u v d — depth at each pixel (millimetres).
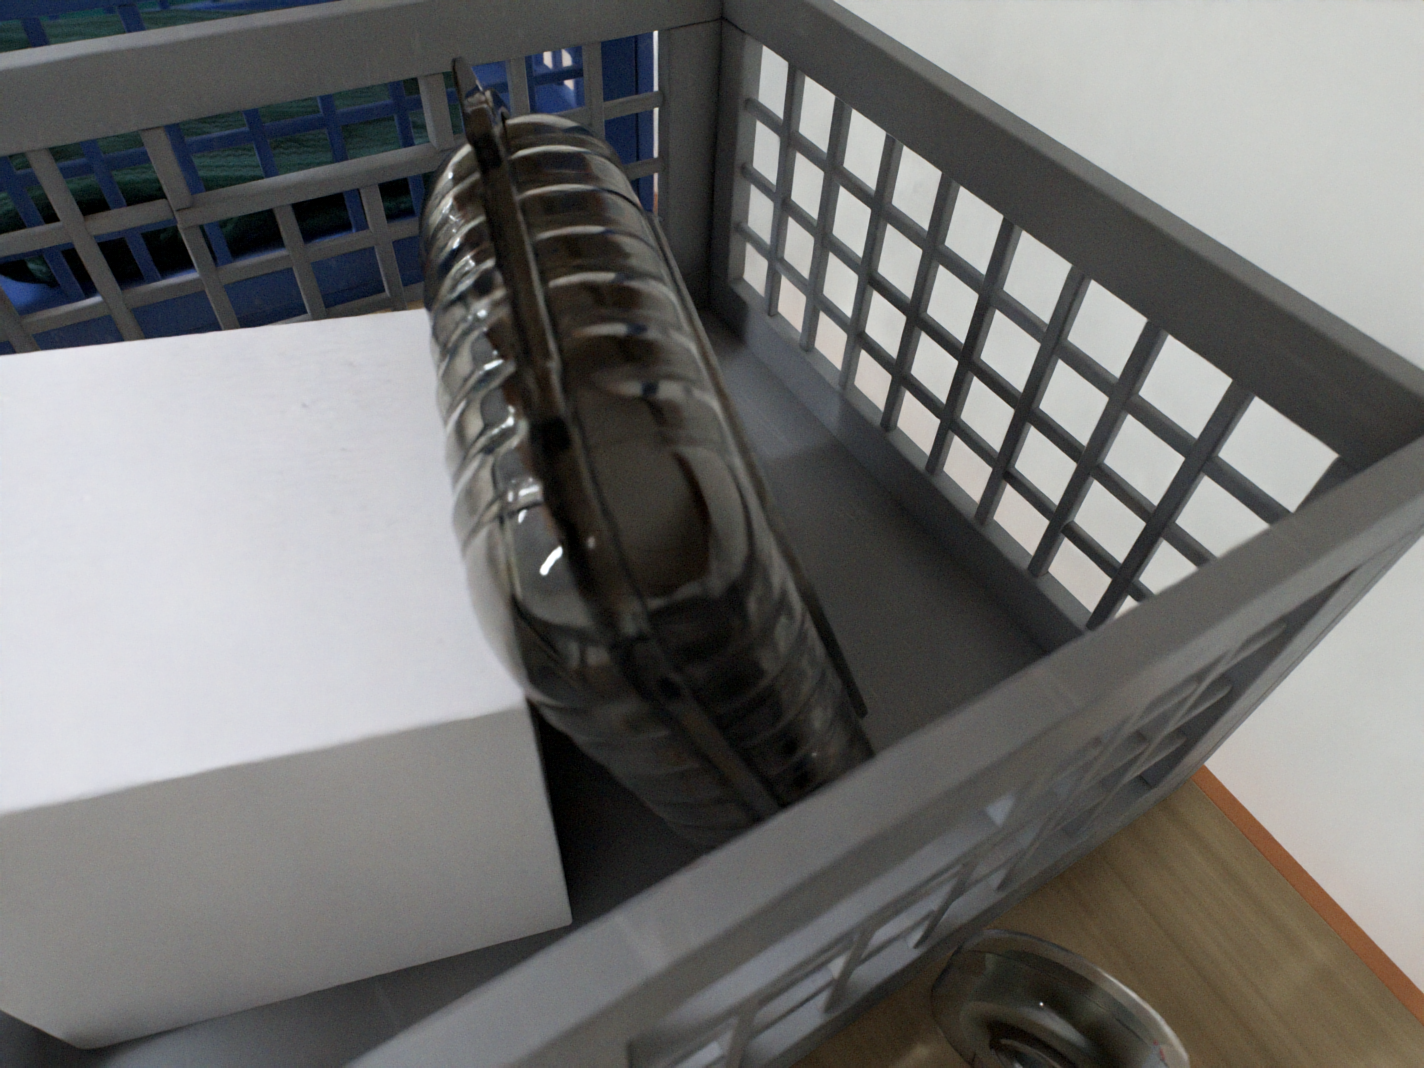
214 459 252
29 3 385
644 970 140
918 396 421
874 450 462
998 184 331
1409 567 311
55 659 210
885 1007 325
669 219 492
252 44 337
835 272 540
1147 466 392
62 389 265
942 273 460
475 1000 136
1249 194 313
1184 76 318
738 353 528
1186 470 313
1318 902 360
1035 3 359
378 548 236
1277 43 289
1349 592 261
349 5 350
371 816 229
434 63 376
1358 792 360
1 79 306
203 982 276
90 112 325
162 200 362
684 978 149
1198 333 286
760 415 497
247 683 209
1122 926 348
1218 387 349
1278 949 346
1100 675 179
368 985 308
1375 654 333
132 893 226
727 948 151
